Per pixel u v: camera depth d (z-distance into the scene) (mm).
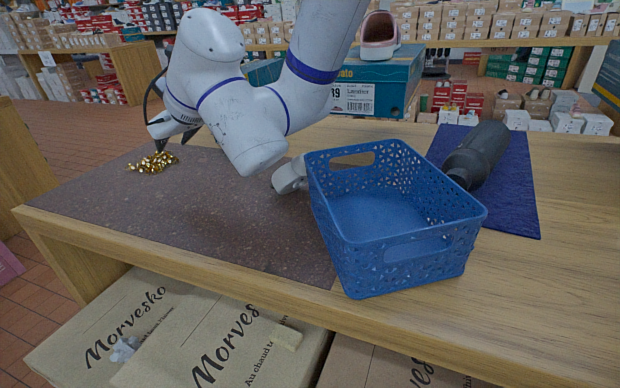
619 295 417
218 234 584
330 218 435
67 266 800
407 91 694
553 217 563
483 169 590
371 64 670
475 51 5357
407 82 673
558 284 438
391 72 660
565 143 814
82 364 698
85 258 840
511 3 2700
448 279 459
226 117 481
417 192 573
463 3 2582
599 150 769
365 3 442
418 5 2918
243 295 508
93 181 807
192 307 661
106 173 843
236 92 486
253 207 653
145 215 655
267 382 520
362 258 386
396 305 427
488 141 646
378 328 416
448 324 398
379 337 425
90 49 4256
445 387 510
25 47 4810
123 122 3934
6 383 1181
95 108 4629
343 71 700
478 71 4673
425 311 416
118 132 3612
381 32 895
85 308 831
